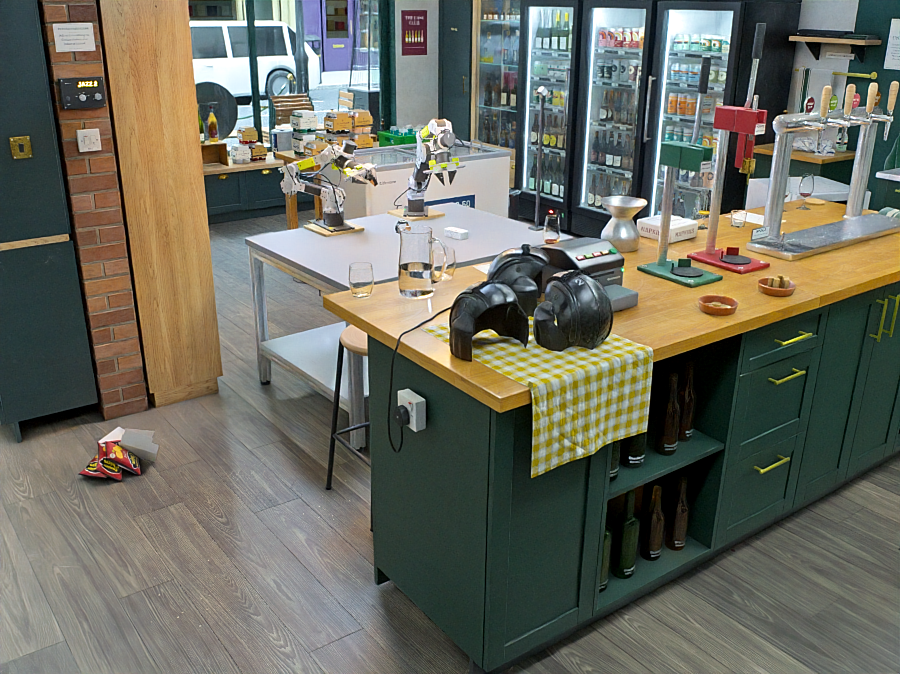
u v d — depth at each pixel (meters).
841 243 3.182
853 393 3.076
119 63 3.448
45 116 3.345
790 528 3.123
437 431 2.248
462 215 4.447
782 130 3.135
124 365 3.848
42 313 3.571
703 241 3.258
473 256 3.740
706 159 2.683
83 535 3.048
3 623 2.606
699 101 2.678
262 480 3.415
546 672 2.445
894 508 3.246
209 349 4.079
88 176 3.511
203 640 2.554
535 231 4.152
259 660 2.480
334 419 3.233
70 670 2.427
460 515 2.241
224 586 2.794
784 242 3.106
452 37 8.169
